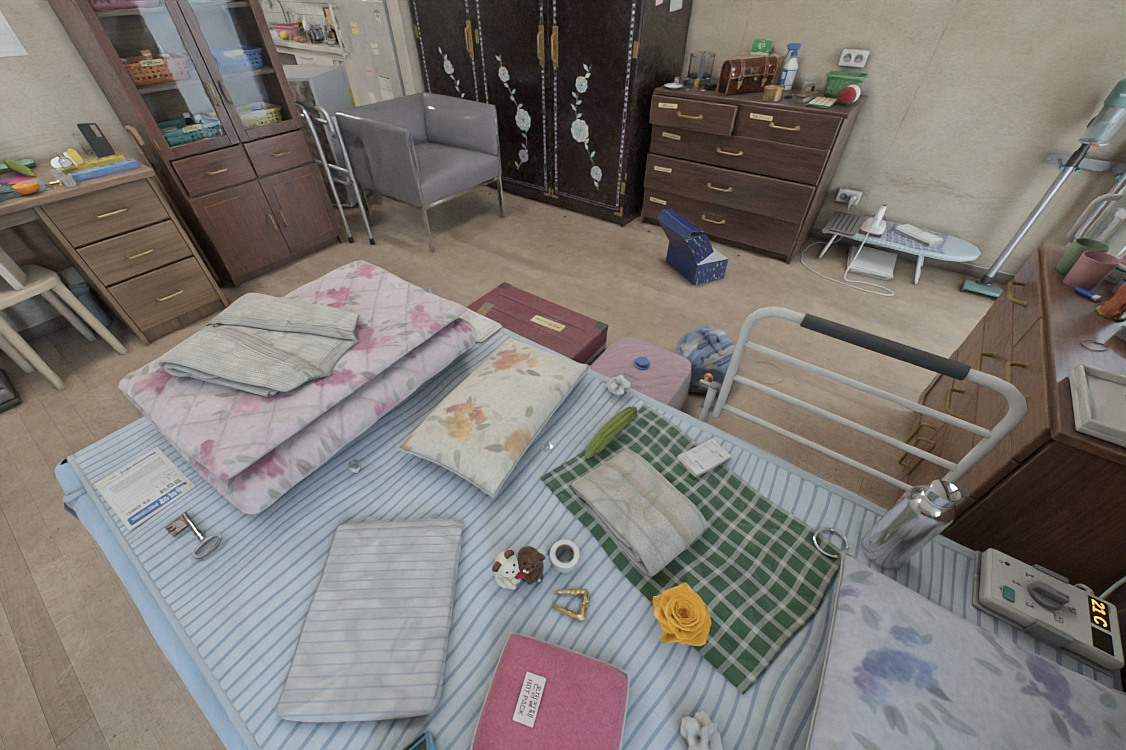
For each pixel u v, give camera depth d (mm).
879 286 2486
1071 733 561
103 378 2028
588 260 2758
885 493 1537
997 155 2235
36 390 1976
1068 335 1001
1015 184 2253
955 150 2316
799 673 702
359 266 1338
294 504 938
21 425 1825
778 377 1968
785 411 1820
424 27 3144
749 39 2577
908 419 1779
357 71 3686
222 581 820
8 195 1719
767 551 845
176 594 804
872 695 599
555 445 1041
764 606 773
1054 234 2267
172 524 896
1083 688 609
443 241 2975
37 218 1753
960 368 809
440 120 2910
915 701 586
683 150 2673
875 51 2293
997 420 1030
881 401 1853
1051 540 924
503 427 962
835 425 1762
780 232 2597
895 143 2443
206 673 713
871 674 617
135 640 1235
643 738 646
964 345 1534
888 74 2311
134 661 1197
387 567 816
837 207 2773
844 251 2795
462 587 806
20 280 1801
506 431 957
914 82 2270
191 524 890
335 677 694
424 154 2768
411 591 785
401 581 798
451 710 675
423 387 1189
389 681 690
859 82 2361
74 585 1347
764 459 1001
